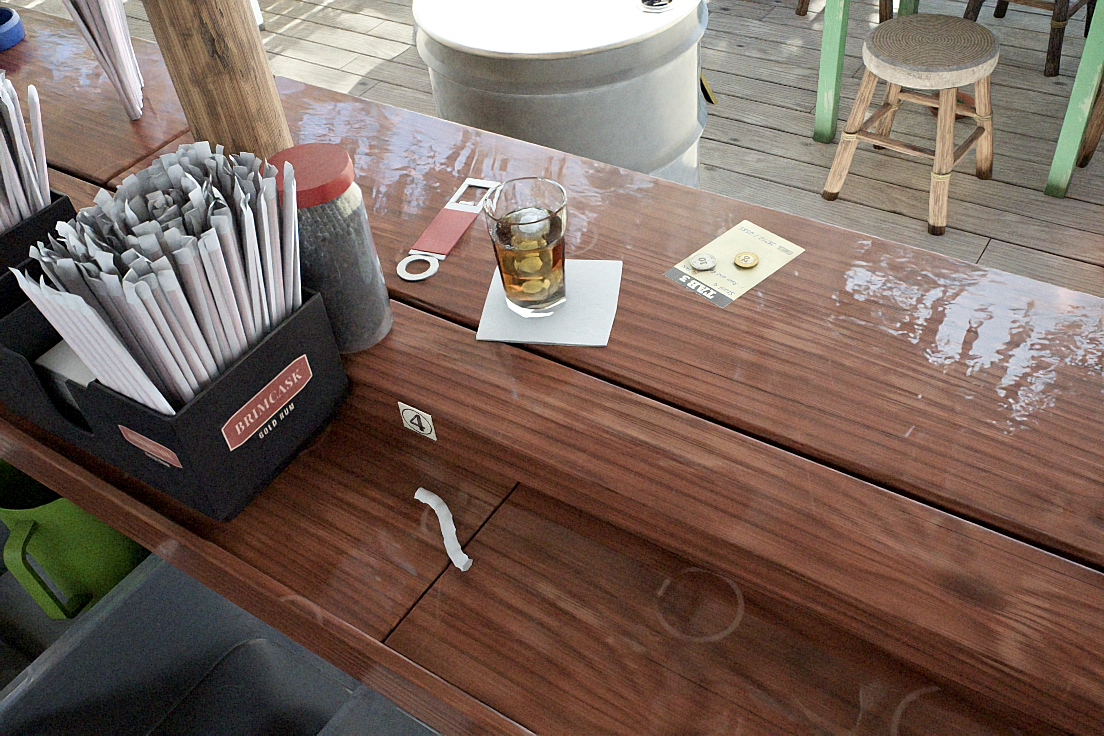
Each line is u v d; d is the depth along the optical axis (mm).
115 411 783
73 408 900
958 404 812
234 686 1363
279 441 846
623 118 2103
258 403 810
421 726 1067
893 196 2995
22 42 1511
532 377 882
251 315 790
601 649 728
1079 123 2752
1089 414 792
